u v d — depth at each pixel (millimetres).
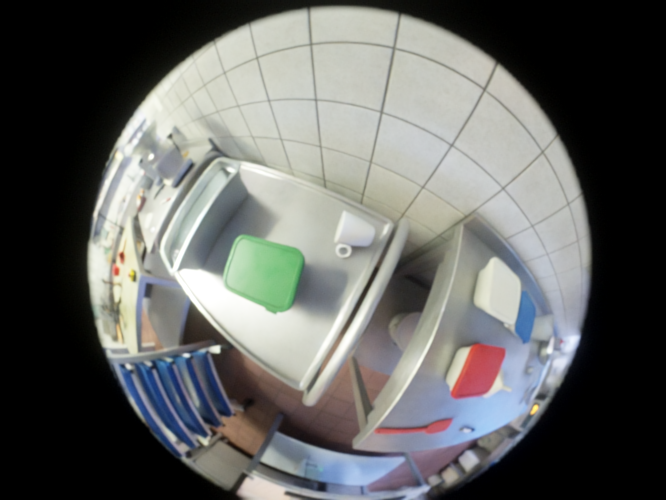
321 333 341
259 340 333
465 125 135
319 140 342
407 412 237
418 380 259
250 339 332
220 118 297
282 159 480
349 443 825
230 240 389
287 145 399
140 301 389
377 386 998
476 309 291
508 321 210
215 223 345
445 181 278
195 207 336
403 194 400
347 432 871
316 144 360
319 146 366
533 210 137
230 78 128
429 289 1041
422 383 256
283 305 285
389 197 443
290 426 874
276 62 112
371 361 874
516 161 106
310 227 396
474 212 292
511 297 226
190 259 302
